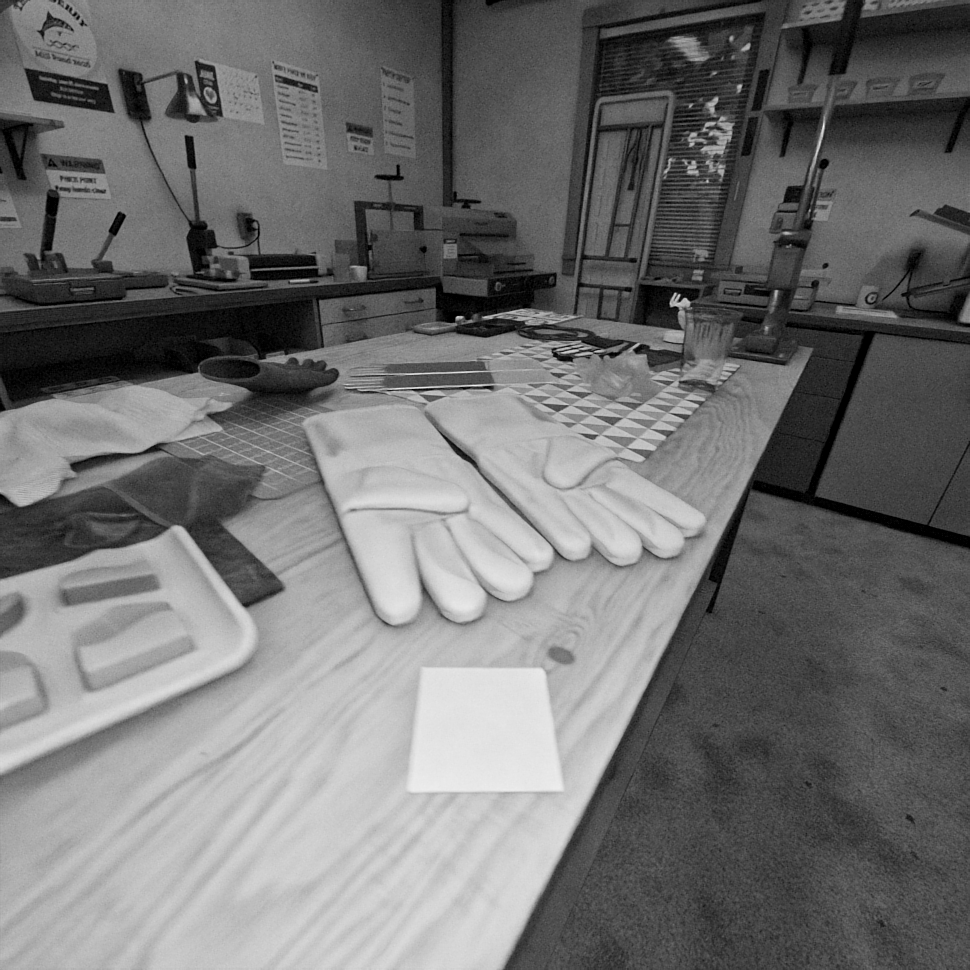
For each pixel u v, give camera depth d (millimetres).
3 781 235
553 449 526
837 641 1554
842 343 2019
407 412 629
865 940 880
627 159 2807
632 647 328
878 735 1257
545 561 390
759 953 861
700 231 2765
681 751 1205
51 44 1715
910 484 2059
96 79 1839
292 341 2261
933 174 2157
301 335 2207
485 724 273
